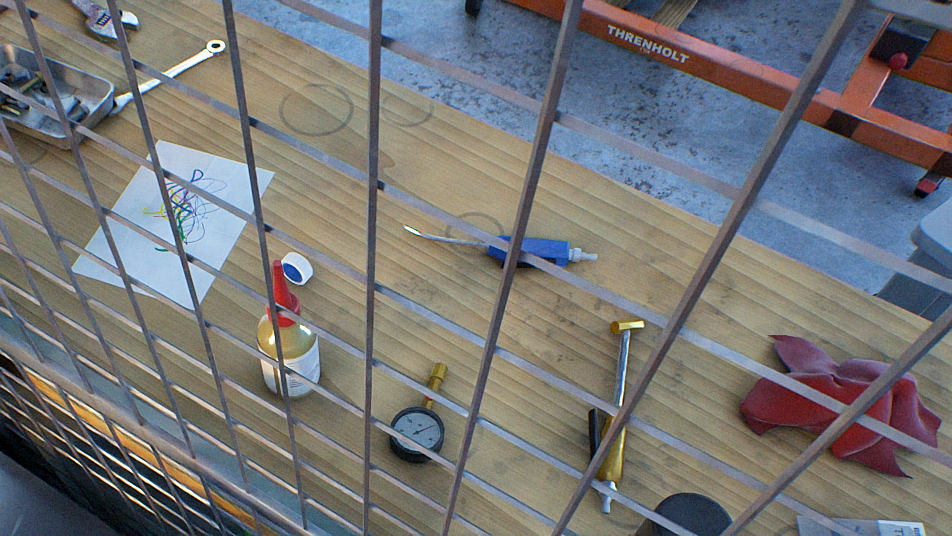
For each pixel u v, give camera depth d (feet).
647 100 8.074
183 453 2.049
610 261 3.356
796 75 8.241
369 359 1.152
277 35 4.027
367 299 1.033
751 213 7.380
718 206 7.421
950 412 3.016
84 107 3.675
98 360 3.141
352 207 3.504
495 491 1.262
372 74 0.751
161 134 3.711
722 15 8.685
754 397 2.989
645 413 3.020
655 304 3.253
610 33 7.900
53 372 2.170
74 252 3.391
